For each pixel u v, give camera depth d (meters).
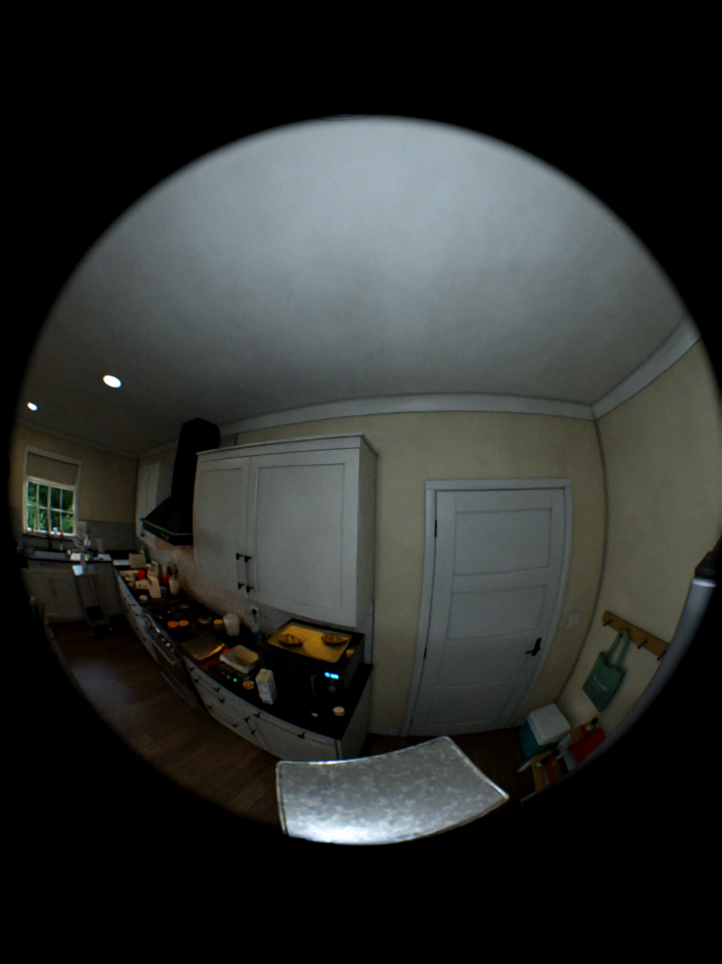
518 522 0.998
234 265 0.321
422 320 0.617
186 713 0.519
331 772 0.225
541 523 0.957
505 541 1.003
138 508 1.467
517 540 0.985
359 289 0.496
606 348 0.400
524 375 0.816
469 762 0.207
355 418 1.299
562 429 0.967
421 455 1.171
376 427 1.257
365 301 0.547
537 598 0.886
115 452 1.748
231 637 1.072
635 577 0.422
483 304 0.487
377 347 0.788
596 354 0.468
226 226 0.177
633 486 0.557
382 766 0.269
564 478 0.924
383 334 0.709
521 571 0.938
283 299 0.507
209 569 1.030
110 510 1.638
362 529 0.914
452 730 0.772
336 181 0.125
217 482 1.087
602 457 0.853
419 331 0.676
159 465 1.359
